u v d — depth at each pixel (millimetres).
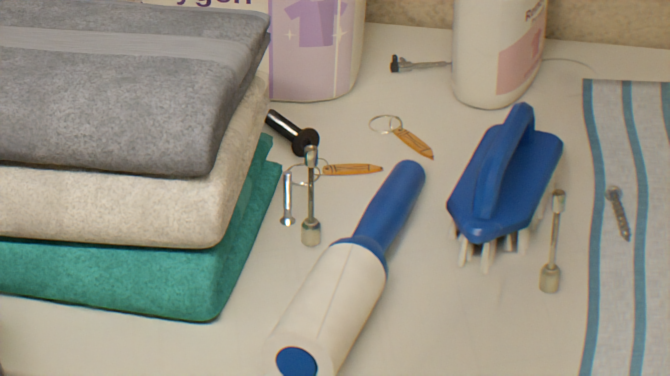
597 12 1238
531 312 956
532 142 1063
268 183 1069
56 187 952
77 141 928
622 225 1012
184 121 910
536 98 1176
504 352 925
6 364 953
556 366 909
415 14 1292
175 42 985
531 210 997
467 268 1001
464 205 1005
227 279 982
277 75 1181
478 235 980
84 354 957
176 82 937
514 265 999
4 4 1058
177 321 978
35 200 952
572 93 1178
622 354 909
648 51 1224
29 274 982
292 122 1173
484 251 988
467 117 1160
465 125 1151
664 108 1144
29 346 967
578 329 937
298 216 1067
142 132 916
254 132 1038
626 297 956
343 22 1154
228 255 998
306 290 924
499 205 1001
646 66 1204
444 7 1280
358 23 1175
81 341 968
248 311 981
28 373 945
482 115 1161
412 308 970
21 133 937
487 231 981
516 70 1150
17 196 956
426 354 930
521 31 1136
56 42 1000
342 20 1153
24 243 985
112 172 952
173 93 927
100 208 942
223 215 954
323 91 1183
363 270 943
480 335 941
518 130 1019
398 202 1025
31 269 981
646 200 1044
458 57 1157
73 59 977
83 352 958
